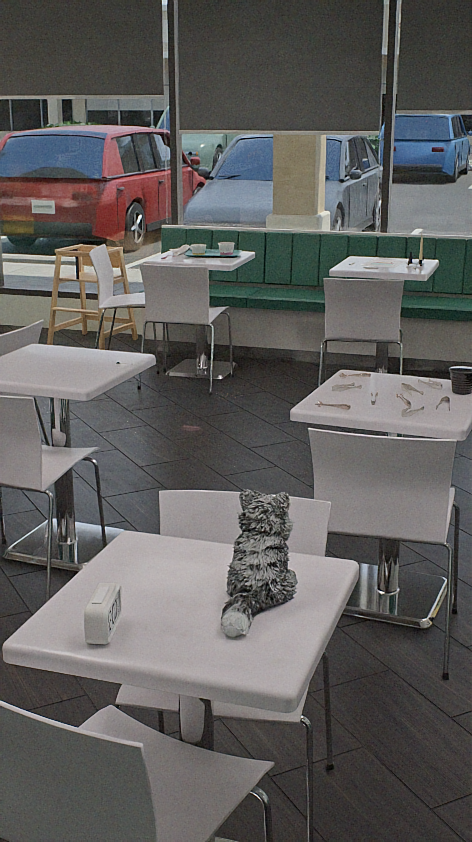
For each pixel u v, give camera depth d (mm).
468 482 4914
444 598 3774
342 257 7204
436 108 6821
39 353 4178
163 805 1994
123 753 1643
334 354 7064
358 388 3652
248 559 2084
